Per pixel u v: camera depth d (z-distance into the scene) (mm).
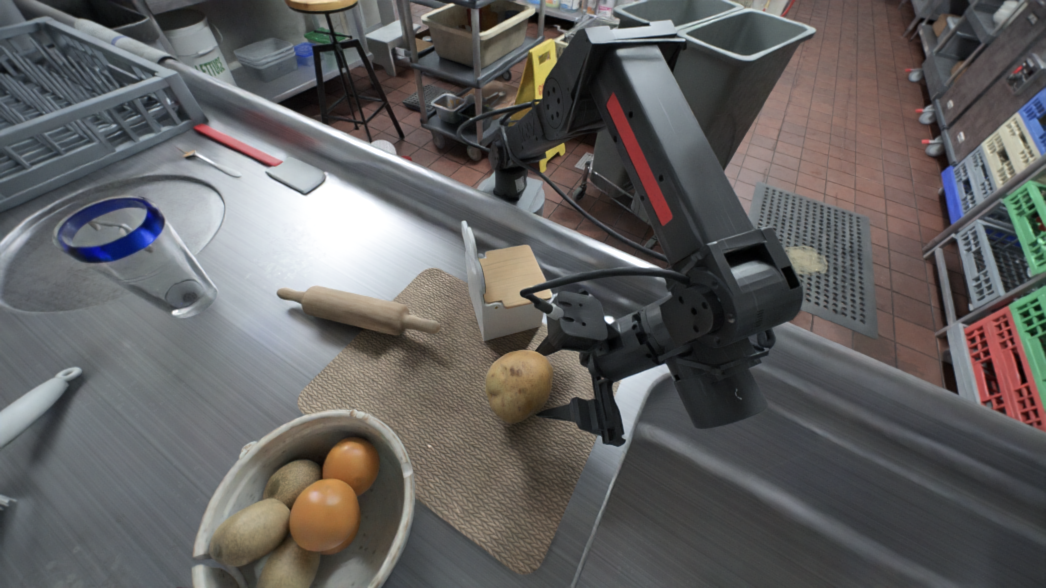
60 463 392
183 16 1828
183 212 641
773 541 560
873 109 2893
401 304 486
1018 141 1787
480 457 411
